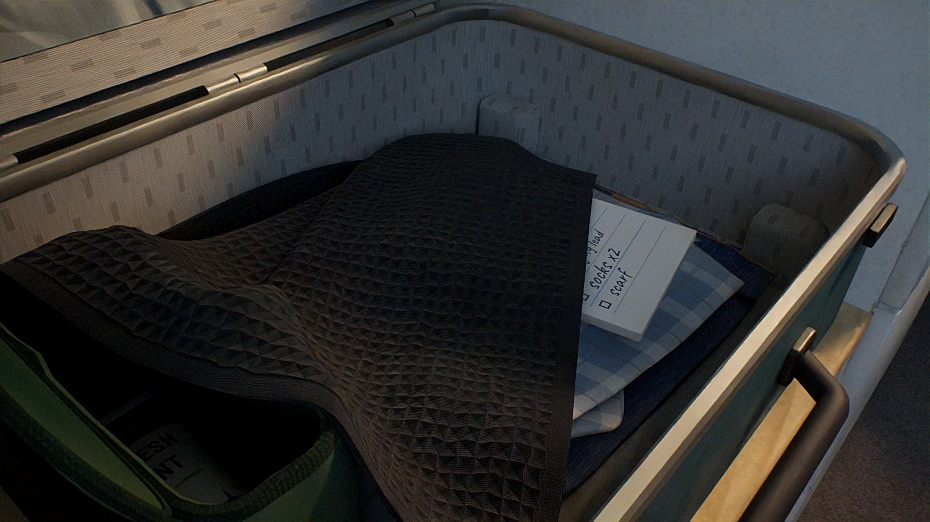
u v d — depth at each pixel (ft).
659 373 1.486
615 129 1.991
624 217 1.564
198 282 1.139
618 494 0.859
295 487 0.926
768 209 1.752
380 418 1.194
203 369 1.032
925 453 3.309
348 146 1.925
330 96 1.805
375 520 1.264
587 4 2.160
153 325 1.092
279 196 1.793
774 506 1.085
